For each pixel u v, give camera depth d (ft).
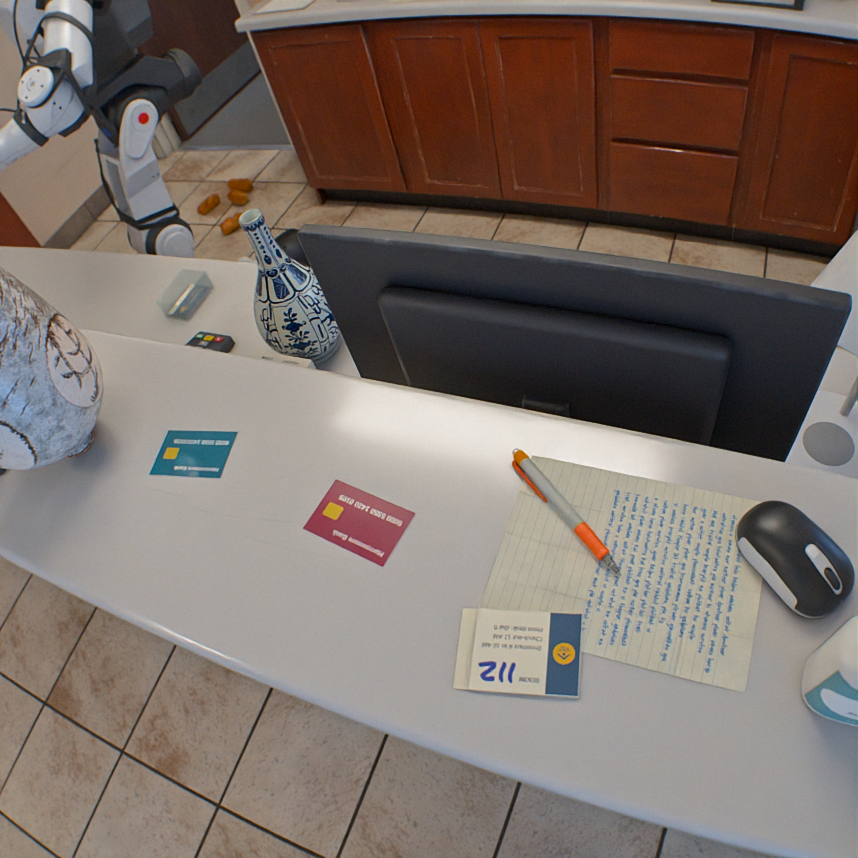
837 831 1.161
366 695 1.488
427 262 1.903
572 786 1.313
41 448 1.740
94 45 3.253
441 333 2.035
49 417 1.704
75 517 1.920
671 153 6.230
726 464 1.675
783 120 5.490
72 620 5.724
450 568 1.637
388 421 1.928
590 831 4.187
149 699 5.191
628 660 1.439
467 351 2.068
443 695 1.463
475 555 1.646
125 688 5.268
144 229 5.075
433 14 5.686
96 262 4.569
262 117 10.788
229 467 1.928
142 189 4.887
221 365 2.182
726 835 1.207
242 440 1.978
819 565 1.379
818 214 6.172
